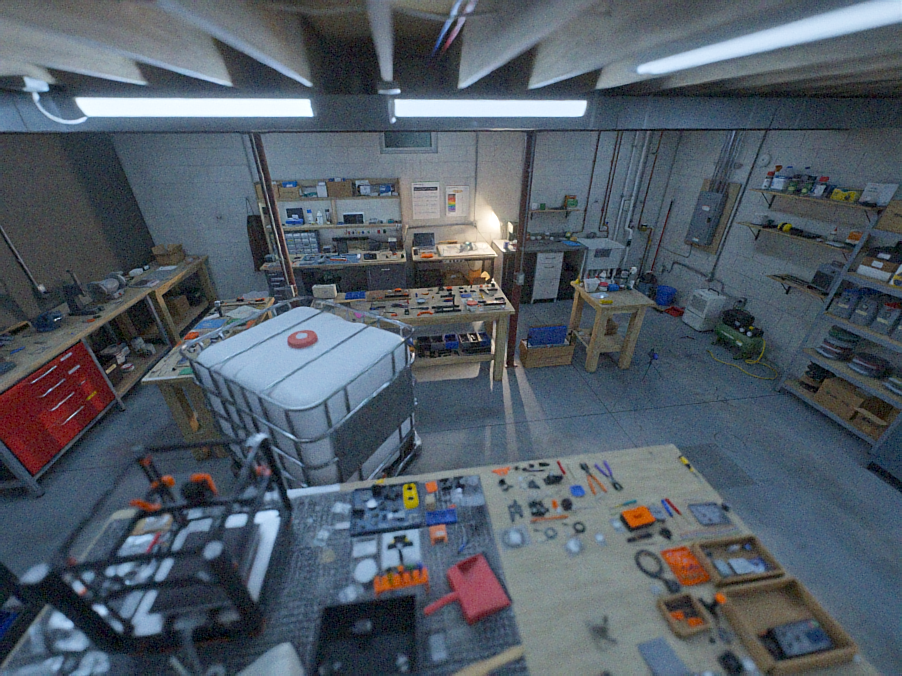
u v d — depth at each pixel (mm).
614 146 5206
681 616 1357
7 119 2000
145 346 3965
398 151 4940
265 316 3691
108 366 3451
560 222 5652
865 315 3015
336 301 3489
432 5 1591
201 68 1525
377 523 1691
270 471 1496
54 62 1288
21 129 2029
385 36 923
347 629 1329
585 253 5319
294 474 2204
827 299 3207
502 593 1433
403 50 2464
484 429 3258
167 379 2506
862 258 3289
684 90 2420
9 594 1655
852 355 3370
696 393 3692
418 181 5063
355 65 2209
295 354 2272
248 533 1268
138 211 4716
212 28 845
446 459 2961
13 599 2084
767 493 2671
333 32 2013
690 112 2490
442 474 1939
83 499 2652
